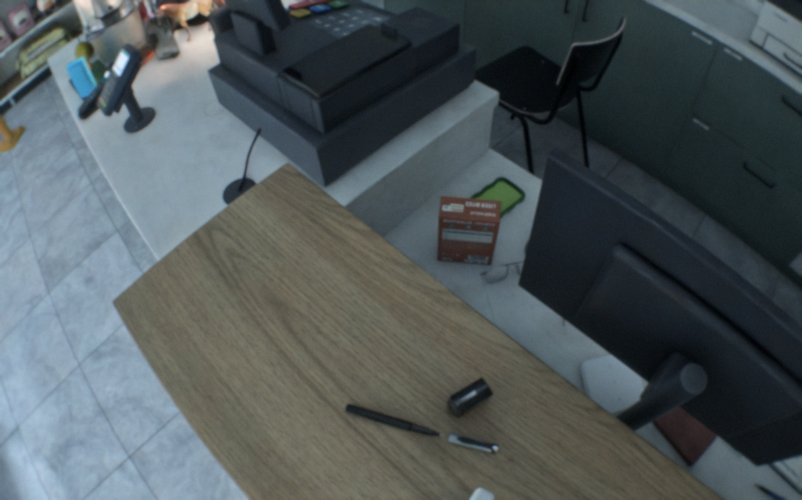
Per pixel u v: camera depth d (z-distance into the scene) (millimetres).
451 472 418
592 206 490
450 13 2254
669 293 457
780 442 473
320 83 748
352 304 522
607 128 2056
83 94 1080
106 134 983
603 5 1627
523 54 1876
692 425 741
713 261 410
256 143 928
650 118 1836
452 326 506
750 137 1500
